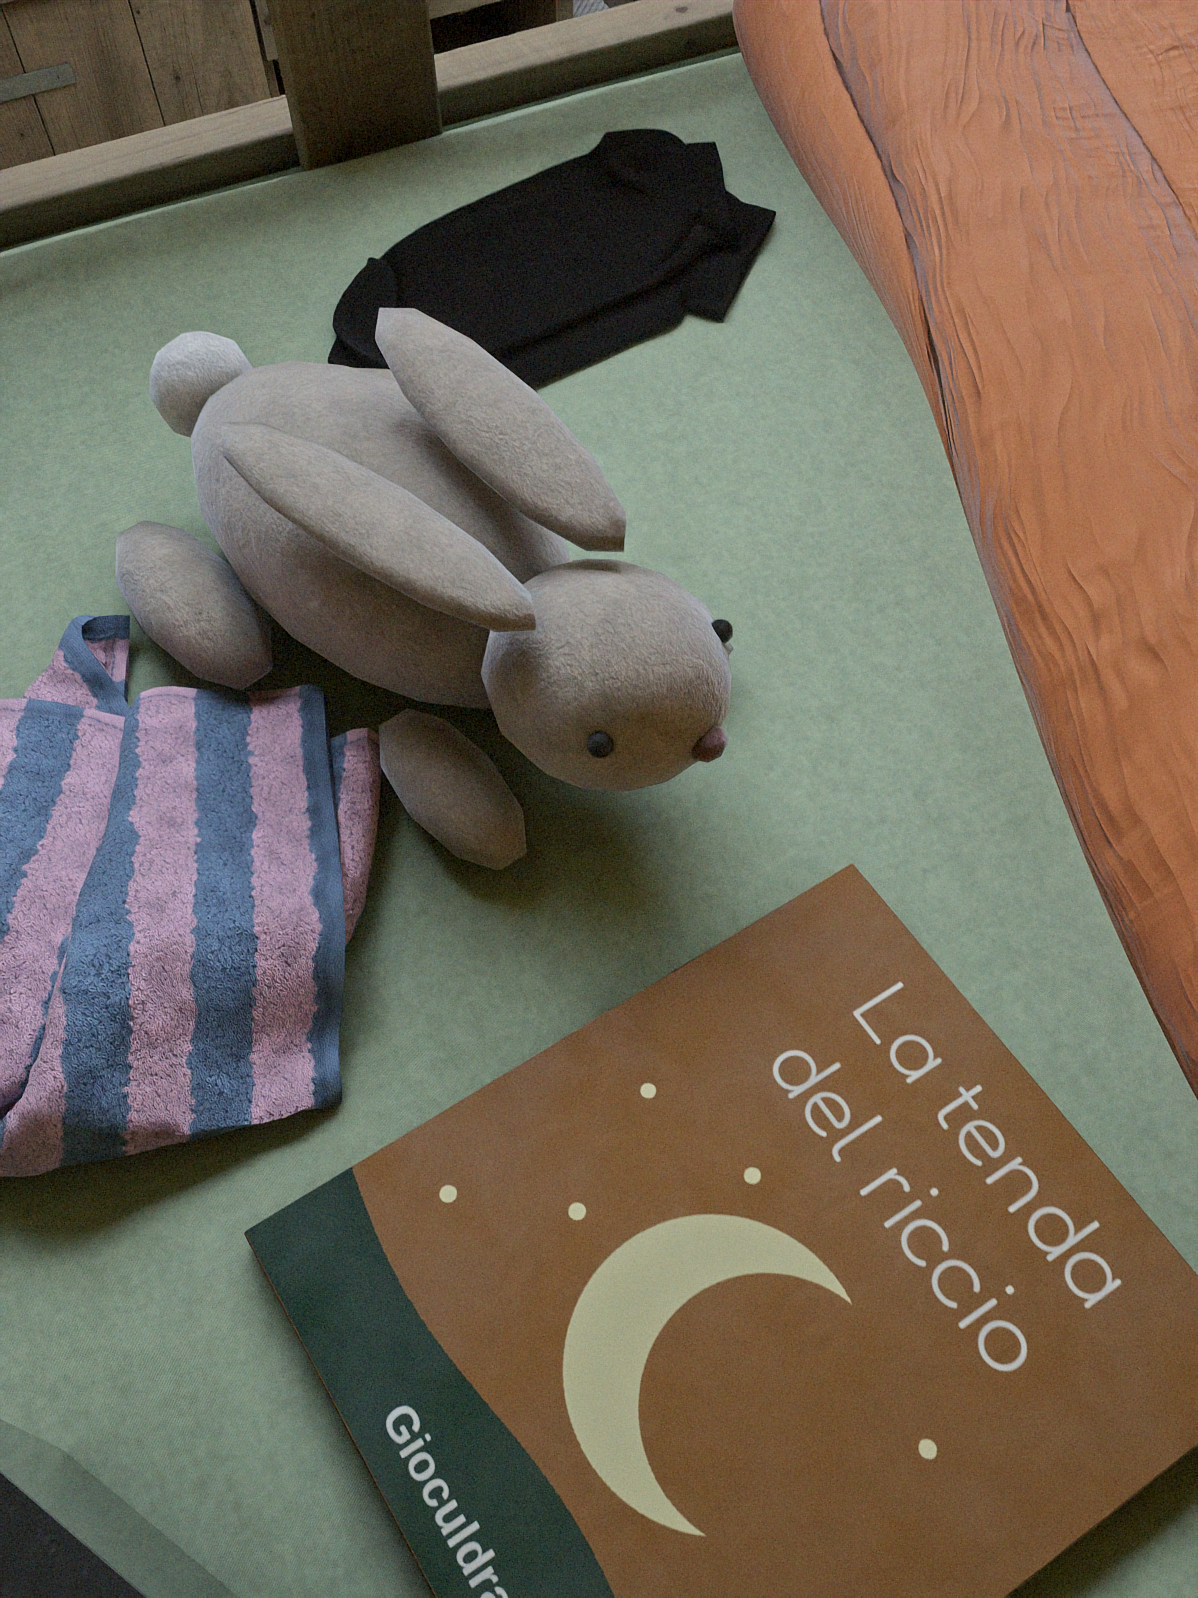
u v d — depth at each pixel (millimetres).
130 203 738
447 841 501
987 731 543
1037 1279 431
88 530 595
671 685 455
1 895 479
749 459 610
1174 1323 424
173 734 519
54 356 646
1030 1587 404
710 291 651
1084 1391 416
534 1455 410
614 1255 436
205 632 530
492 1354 423
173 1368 435
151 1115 450
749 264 665
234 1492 419
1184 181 568
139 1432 427
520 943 501
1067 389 499
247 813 505
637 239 665
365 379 526
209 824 497
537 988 493
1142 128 584
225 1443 425
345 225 683
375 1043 484
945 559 584
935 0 578
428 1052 482
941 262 523
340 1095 470
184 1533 414
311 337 647
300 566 498
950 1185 445
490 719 546
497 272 657
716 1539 398
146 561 543
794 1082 462
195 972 461
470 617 452
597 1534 399
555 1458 409
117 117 2063
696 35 788
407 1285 433
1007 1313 426
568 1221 442
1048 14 607
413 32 703
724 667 473
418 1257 437
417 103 733
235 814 503
